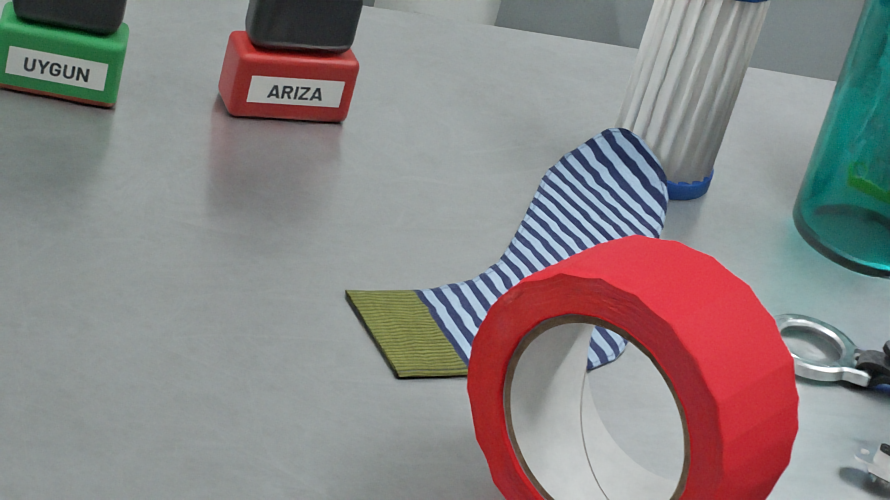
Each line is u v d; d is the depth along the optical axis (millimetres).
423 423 845
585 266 763
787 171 1116
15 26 970
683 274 763
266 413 825
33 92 986
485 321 790
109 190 934
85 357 826
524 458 798
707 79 1024
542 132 1083
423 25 1156
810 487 873
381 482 806
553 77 1141
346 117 1037
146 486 769
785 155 1131
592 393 893
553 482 800
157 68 1040
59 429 784
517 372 792
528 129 1082
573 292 760
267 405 829
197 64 1054
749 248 1034
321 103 1026
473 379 801
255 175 976
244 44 1008
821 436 907
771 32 2703
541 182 1035
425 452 829
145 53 1051
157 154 971
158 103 1011
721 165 1102
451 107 1082
